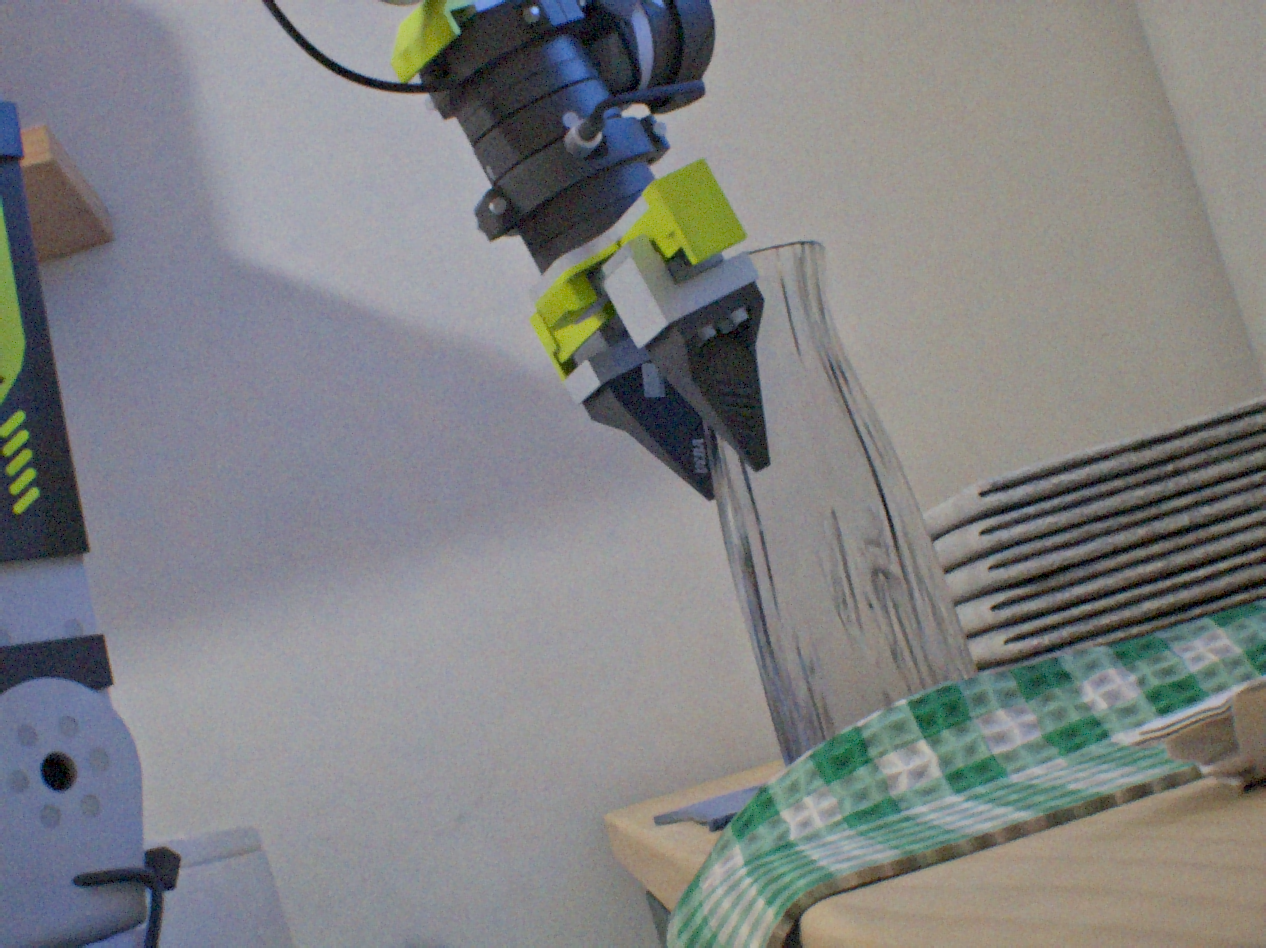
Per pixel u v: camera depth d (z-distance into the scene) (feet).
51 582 2.415
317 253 6.632
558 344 3.331
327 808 6.456
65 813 2.338
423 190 6.663
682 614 6.552
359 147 6.671
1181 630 2.243
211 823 6.439
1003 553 5.262
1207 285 6.715
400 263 6.637
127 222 6.623
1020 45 6.777
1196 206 6.741
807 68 6.745
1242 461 5.333
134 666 6.480
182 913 4.531
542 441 6.593
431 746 6.486
